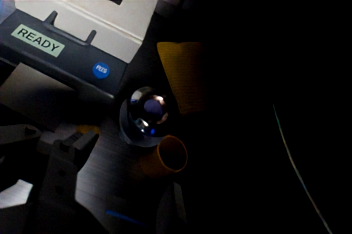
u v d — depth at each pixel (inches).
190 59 18.25
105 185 11.48
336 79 22.68
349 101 21.05
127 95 15.09
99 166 11.96
